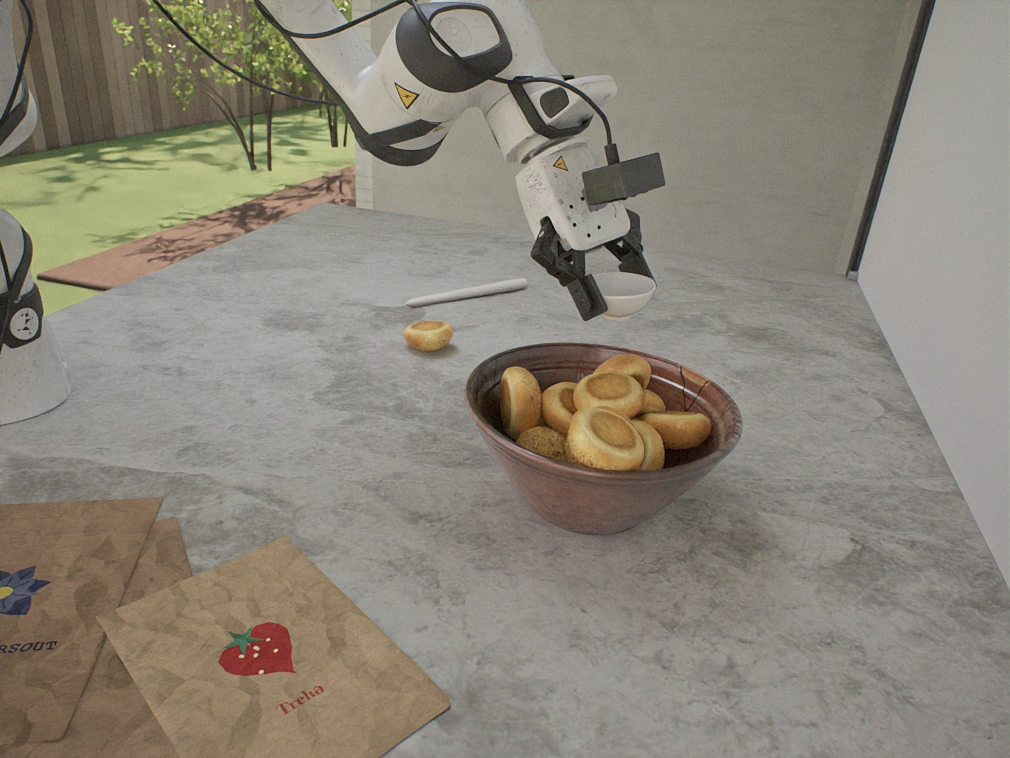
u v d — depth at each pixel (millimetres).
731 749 533
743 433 955
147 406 919
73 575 644
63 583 635
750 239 2854
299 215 1788
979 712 578
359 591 652
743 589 687
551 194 708
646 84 2736
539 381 854
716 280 1535
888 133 1483
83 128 7328
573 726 542
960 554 756
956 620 668
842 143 2636
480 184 3064
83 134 7341
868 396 1079
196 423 890
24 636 581
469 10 673
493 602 651
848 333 1306
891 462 913
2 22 736
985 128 999
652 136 2803
